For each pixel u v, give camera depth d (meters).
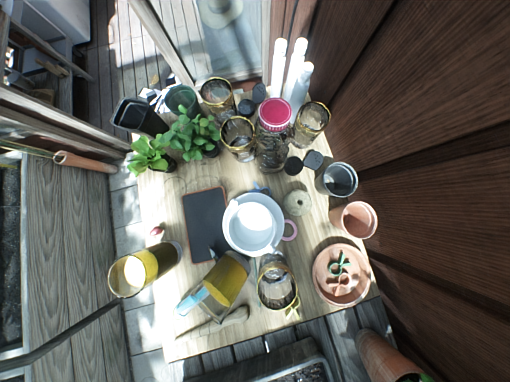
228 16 0.806
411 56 0.157
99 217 1.000
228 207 0.292
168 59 0.562
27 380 0.556
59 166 0.846
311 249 0.301
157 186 0.320
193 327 0.275
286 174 0.327
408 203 0.209
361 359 0.247
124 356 0.907
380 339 0.245
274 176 0.326
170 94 0.285
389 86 0.191
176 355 0.266
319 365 0.233
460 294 0.175
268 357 0.254
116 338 0.895
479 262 0.145
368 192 0.285
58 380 0.625
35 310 0.622
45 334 0.629
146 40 1.361
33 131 0.677
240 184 0.322
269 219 0.291
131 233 1.060
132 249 1.041
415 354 0.263
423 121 0.164
